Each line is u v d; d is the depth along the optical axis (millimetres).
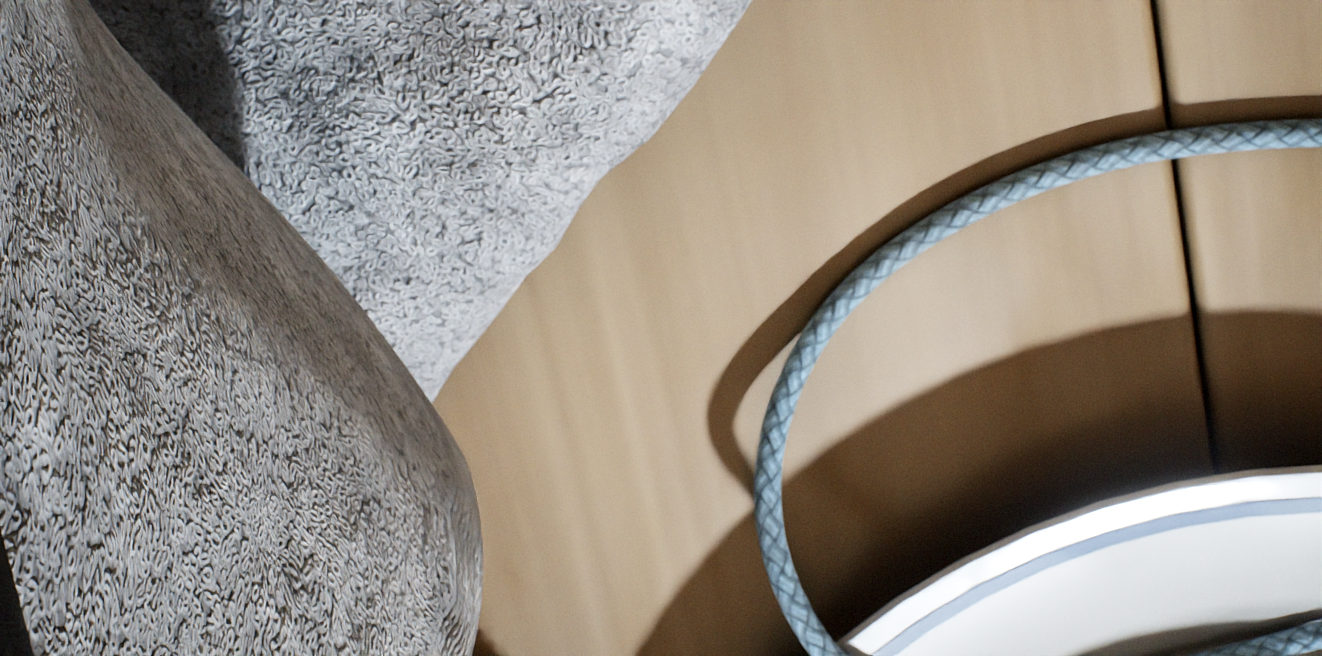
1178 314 389
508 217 337
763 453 382
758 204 376
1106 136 375
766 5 362
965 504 401
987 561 385
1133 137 373
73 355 161
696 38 322
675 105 333
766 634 409
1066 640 396
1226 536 387
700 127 369
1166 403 395
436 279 344
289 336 220
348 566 213
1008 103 371
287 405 209
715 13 320
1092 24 367
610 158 333
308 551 204
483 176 332
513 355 384
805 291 382
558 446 391
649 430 391
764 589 405
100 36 217
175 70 336
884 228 379
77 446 158
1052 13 366
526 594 403
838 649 385
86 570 158
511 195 334
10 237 153
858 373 389
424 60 326
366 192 337
